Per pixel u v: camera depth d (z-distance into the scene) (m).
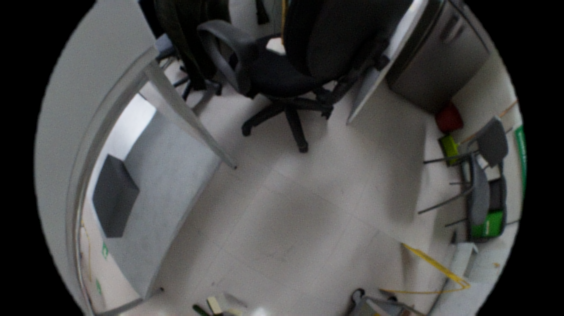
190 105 0.954
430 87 0.729
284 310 0.592
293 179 0.812
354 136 0.895
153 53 0.145
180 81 0.895
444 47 0.342
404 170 0.836
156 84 0.198
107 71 0.082
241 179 0.807
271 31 0.899
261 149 0.858
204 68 0.652
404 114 0.981
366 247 0.701
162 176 0.572
